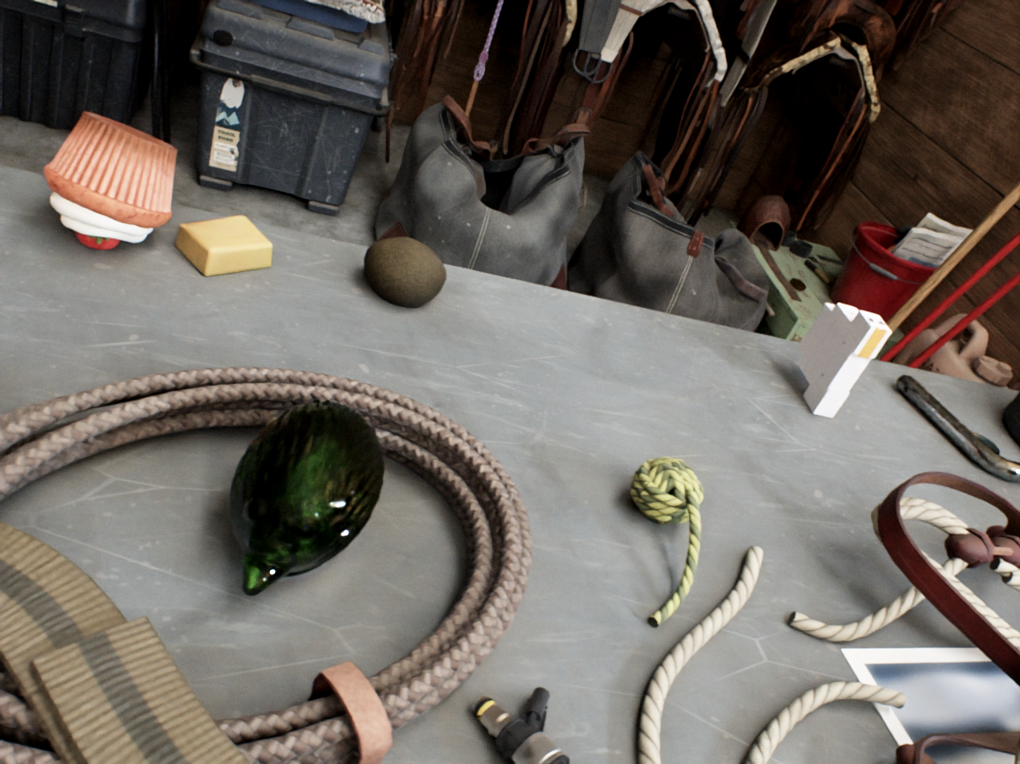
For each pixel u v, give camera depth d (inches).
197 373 17.61
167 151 21.56
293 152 101.82
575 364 25.38
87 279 21.14
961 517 25.73
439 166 95.37
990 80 106.13
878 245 103.54
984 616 18.89
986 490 21.90
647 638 17.94
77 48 96.48
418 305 24.73
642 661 17.42
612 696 16.51
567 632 17.37
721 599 19.59
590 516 20.34
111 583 14.94
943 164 111.09
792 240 121.49
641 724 15.94
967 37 110.98
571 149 102.20
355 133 100.66
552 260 103.70
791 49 113.87
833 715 17.96
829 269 120.38
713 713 16.98
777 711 17.55
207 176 102.42
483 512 17.99
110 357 19.27
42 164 95.46
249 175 103.06
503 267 97.96
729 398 26.75
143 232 21.86
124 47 96.46
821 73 132.92
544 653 16.78
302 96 95.02
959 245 93.43
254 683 14.35
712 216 152.03
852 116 117.23
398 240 24.30
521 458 21.19
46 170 20.89
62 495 16.02
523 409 22.80
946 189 109.87
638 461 22.66
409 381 22.14
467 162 96.63
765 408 27.00
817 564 21.72
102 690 11.87
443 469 18.65
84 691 11.79
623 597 18.64
